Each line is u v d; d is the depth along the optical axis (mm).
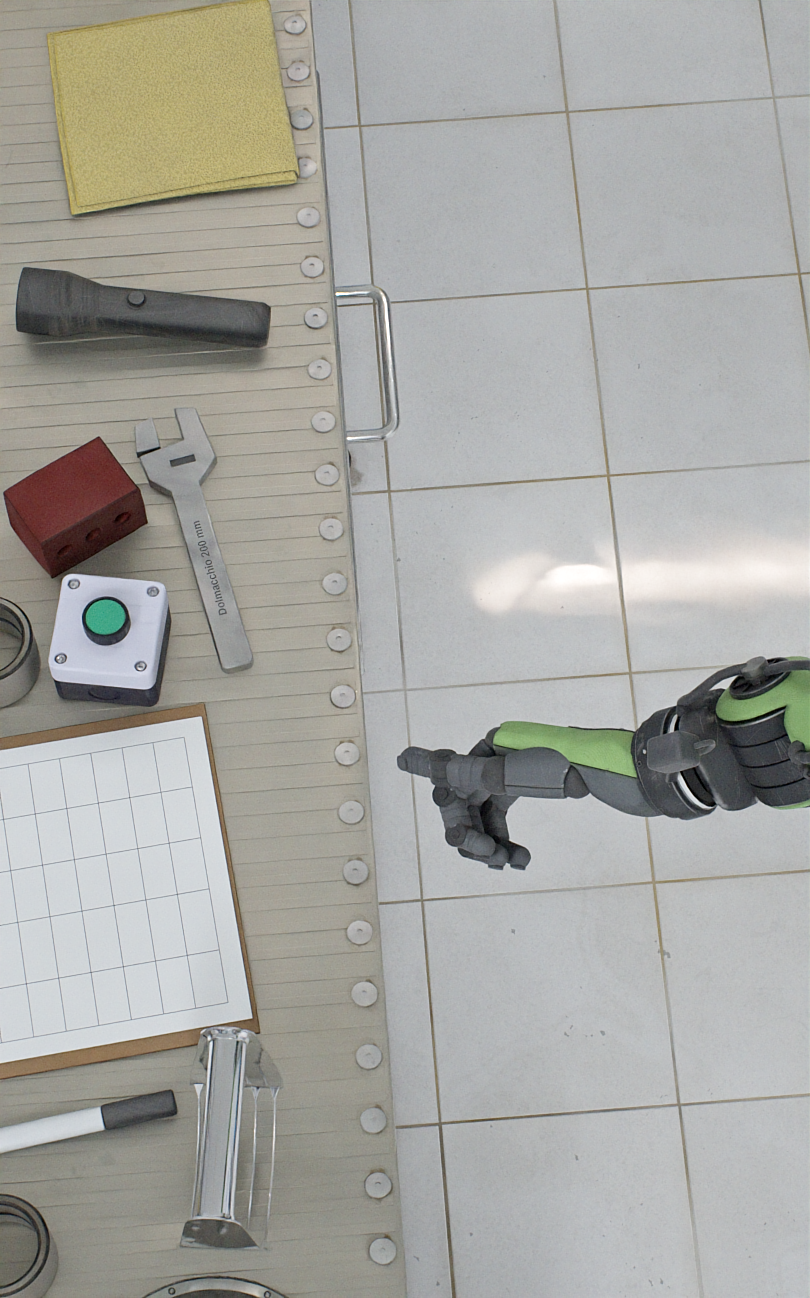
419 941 2868
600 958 2861
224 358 2226
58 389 2216
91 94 2306
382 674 2977
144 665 2072
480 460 3071
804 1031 2833
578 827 2914
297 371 2221
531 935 2870
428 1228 2759
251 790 2090
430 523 3043
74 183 2275
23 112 2311
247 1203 1976
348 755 2097
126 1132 1995
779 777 1791
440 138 3224
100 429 2202
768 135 3225
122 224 2271
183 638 2136
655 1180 2777
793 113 3236
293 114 2307
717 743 1817
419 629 2996
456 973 2855
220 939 2043
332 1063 2014
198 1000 2026
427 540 3035
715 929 2873
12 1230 1969
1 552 2162
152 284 2251
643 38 3274
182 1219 1971
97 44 2324
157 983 2031
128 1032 2018
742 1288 2738
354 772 2096
